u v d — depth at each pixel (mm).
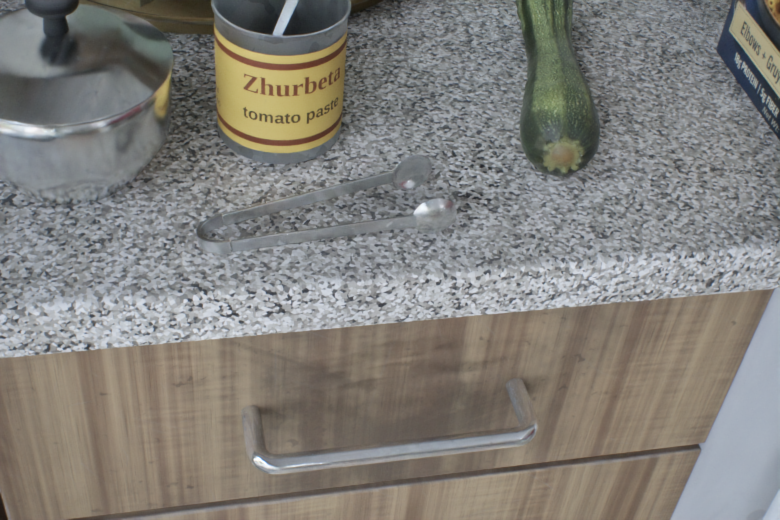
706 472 703
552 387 575
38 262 457
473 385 561
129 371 502
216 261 466
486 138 549
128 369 501
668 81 603
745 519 756
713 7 671
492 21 637
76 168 453
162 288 451
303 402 543
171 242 472
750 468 710
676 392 601
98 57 451
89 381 501
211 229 480
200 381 517
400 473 601
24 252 460
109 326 451
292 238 472
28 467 535
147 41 474
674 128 569
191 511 588
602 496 660
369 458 521
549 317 536
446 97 574
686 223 511
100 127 444
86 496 560
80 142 444
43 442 524
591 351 561
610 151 549
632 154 549
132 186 499
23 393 498
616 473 646
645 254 492
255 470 573
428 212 478
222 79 501
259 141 509
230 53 486
